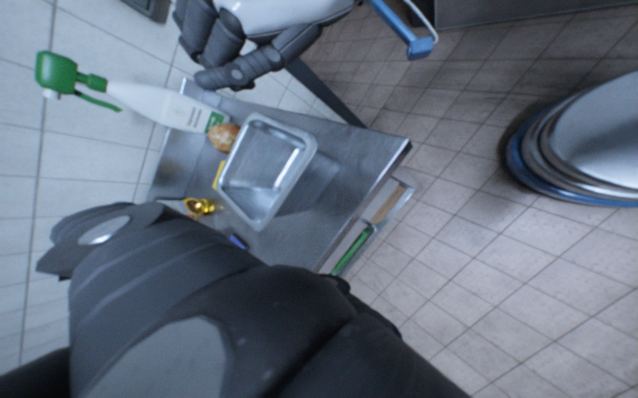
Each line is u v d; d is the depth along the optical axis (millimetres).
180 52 422
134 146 467
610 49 691
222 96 513
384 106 1179
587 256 679
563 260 710
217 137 384
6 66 298
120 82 318
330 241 268
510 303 781
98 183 462
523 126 713
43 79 266
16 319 518
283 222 328
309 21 169
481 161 877
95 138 413
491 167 855
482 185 869
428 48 191
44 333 594
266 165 302
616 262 643
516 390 750
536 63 800
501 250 811
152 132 475
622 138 493
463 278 878
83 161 421
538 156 624
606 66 692
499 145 845
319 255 277
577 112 541
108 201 499
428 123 1024
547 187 663
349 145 264
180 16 169
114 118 414
